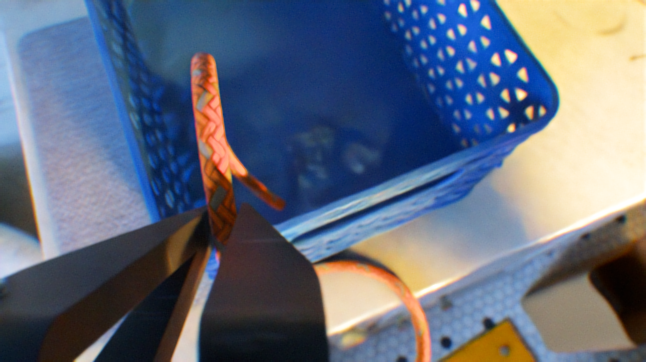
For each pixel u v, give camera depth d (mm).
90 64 367
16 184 791
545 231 329
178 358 290
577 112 367
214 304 76
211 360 68
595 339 871
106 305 86
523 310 1083
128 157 337
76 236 314
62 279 86
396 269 315
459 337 1065
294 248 100
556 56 388
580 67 384
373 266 308
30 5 392
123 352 108
